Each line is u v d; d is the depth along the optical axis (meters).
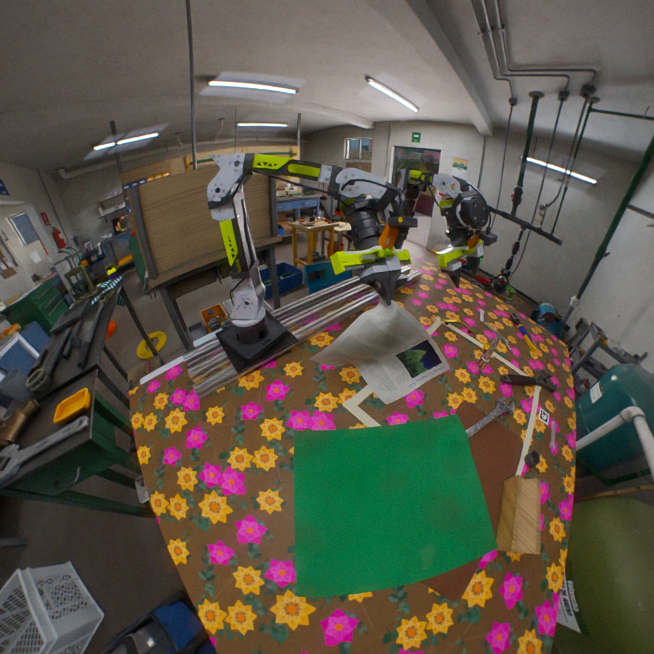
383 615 0.119
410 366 0.518
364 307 0.759
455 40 0.466
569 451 0.281
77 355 0.350
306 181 5.491
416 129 2.585
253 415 0.433
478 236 0.365
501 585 0.116
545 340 0.671
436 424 0.425
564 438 0.316
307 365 0.558
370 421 0.439
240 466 0.337
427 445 0.386
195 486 0.279
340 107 2.329
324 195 5.258
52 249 1.315
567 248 1.683
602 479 0.308
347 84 1.467
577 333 1.446
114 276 2.542
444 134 2.297
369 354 0.474
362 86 1.492
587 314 1.381
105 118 0.697
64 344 0.366
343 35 0.614
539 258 2.155
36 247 1.342
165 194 0.614
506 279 1.930
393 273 0.374
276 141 4.201
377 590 0.156
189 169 2.006
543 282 2.237
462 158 2.356
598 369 0.655
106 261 2.829
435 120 2.198
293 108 2.051
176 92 0.976
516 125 1.259
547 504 0.204
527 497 0.215
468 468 0.326
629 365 0.344
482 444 0.366
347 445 0.394
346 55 0.870
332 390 0.502
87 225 2.089
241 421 0.418
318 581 0.171
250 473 0.329
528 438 0.352
